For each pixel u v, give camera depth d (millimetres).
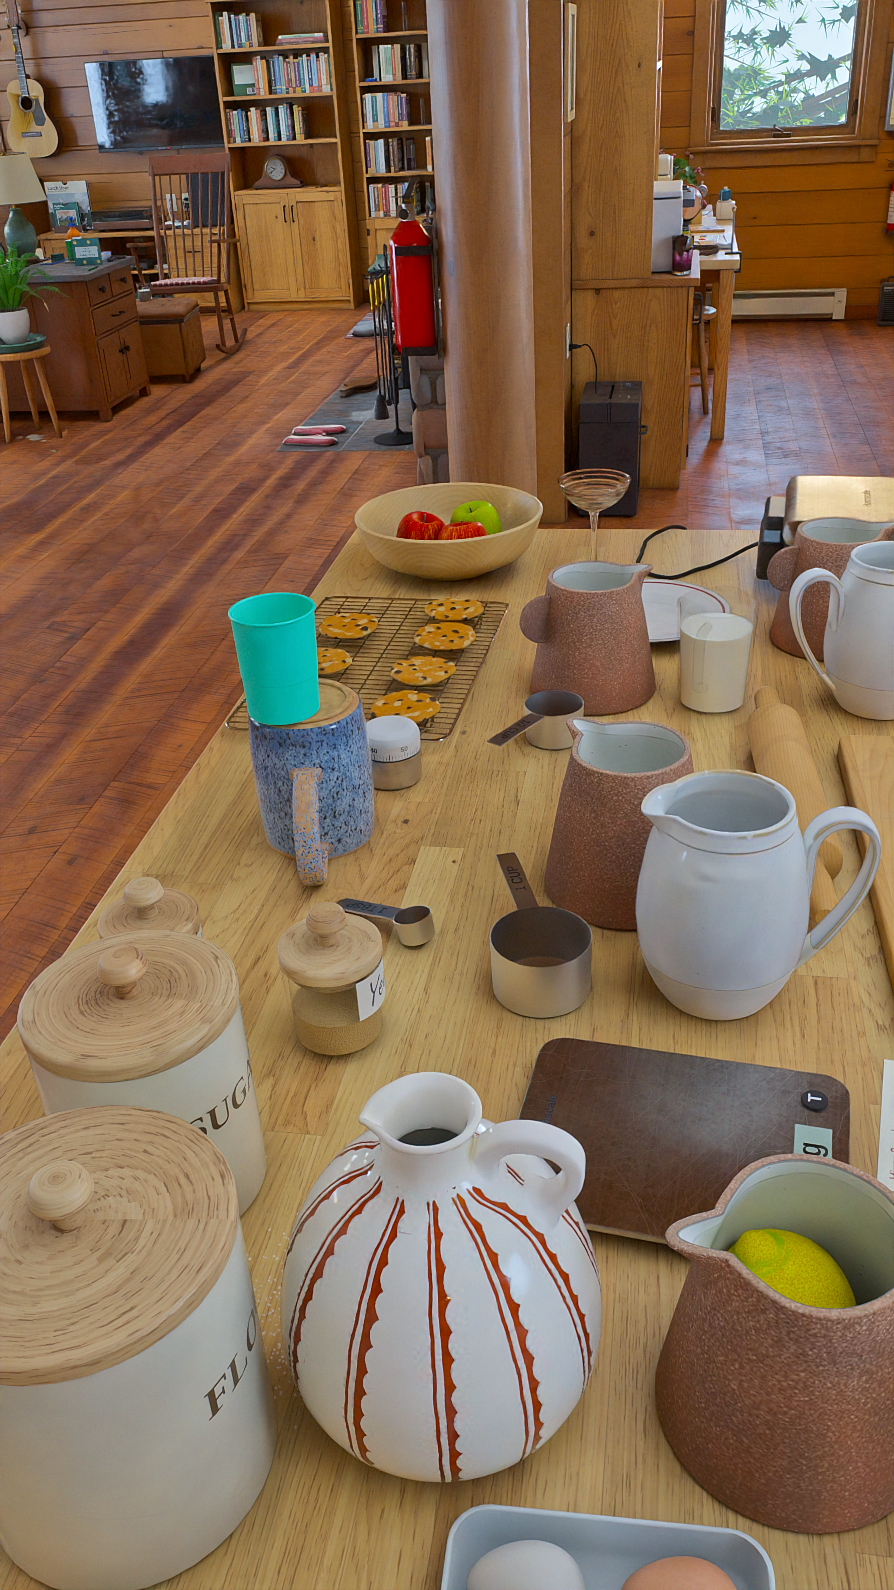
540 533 1972
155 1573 626
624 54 4416
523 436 3321
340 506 5170
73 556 4801
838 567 1473
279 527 4976
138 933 835
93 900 2800
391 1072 945
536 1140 622
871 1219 668
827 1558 629
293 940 945
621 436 4706
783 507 1713
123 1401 561
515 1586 584
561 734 1352
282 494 5353
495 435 3290
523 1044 964
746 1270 610
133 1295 564
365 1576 632
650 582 1714
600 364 4958
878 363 6882
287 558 4661
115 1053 734
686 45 7357
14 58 8995
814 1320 588
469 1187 630
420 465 4901
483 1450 631
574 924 1021
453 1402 615
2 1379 540
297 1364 657
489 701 1473
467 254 3076
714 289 6733
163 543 4879
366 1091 929
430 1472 638
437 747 1382
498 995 1002
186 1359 577
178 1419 587
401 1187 628
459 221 3046
